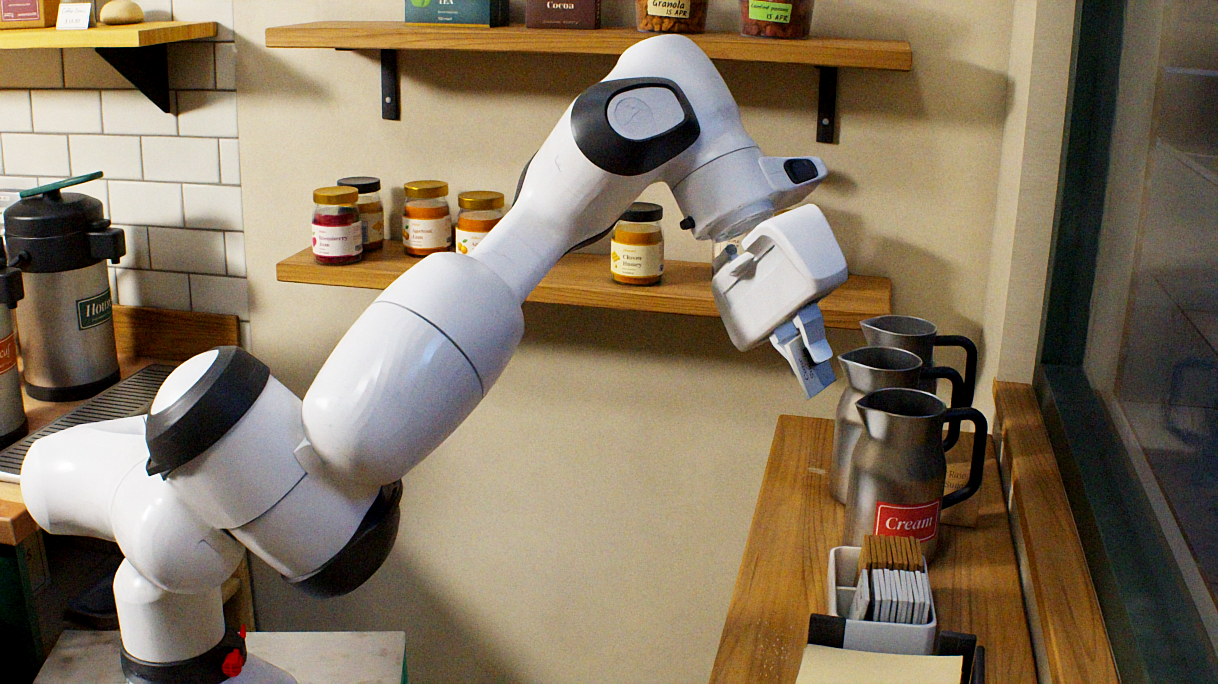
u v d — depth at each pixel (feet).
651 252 5.246
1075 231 4.409
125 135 6.215
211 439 2.649
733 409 5.963
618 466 6.192
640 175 3.198
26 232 5.556
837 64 4.741
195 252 6.335
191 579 2.874
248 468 2.692
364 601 6.808
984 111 5.265
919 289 5.581
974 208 5.409
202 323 6.408
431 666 6.852
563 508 6.337
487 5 5.141
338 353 2.733
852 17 5.261
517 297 3.272
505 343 2.862
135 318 6.496
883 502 3.541
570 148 3.192
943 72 5.251
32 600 4.854
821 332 3.276
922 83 5.286
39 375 5.811
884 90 5.332
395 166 5.937
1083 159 4.321
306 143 5.999
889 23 5.234
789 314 3.252
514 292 3.268
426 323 2.735
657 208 5.263
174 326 6.454
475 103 5.750
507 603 6.600
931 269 5.539
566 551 6.415
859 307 5.082
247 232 6.228
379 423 2.639
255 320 6.382
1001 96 5.228
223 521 2.781
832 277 3.065
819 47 4.735
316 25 5.343
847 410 3.970
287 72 5.901
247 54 5.916
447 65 5.720
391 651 4.704
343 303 6.235
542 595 6.535
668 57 3.344
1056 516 3.607
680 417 6.035
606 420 6.125
